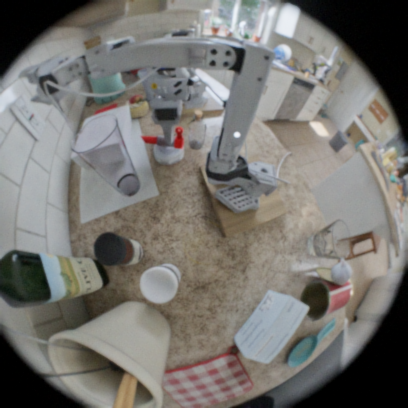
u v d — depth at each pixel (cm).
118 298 22.4
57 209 23.9
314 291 21.5
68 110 31.8
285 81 98.2
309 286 21.3
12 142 10.7
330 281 17.1
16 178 12.5
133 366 6.4
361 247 105.4
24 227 13.2
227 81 96.8
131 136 36.0
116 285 23.3
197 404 10.6
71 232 26.5
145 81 34.5
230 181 24.4
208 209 28.9
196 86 34.0
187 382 14.5
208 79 51.1
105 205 28.9
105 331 9.8
